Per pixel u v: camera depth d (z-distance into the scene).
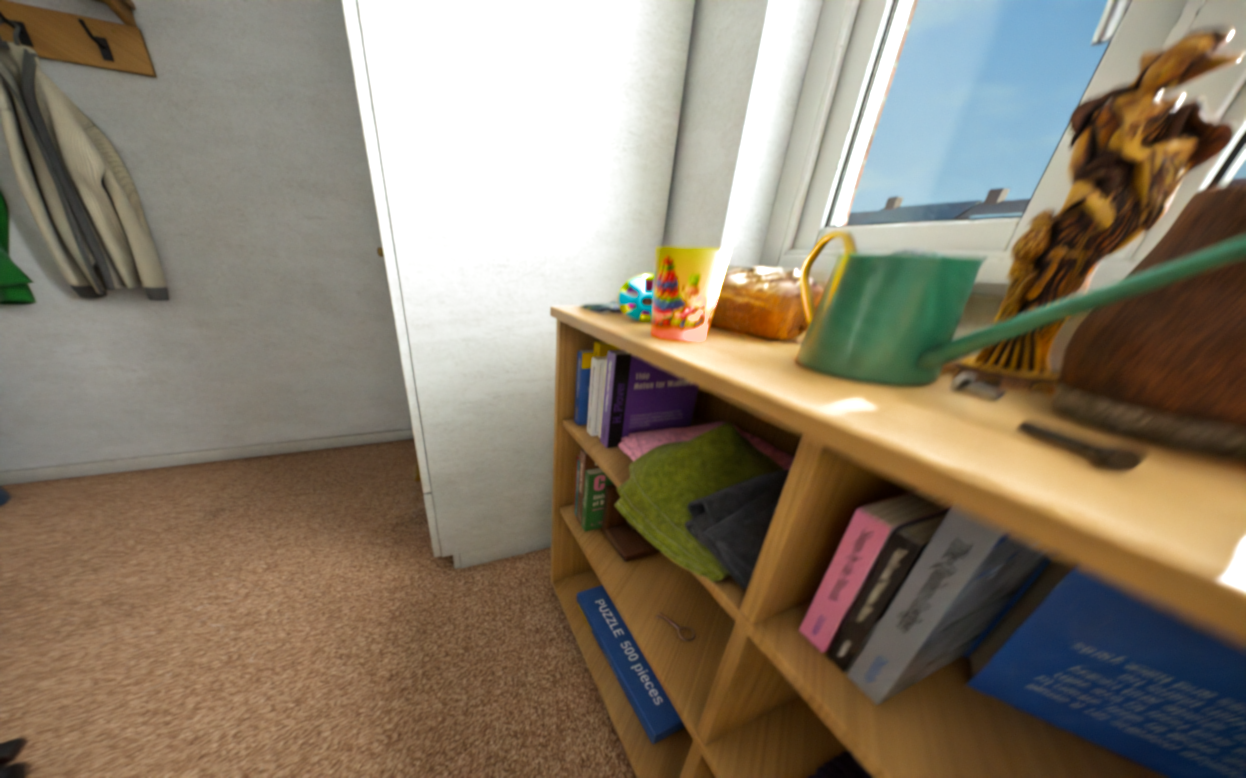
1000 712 0.313
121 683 0.807
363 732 0.748
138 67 1.102
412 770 0.698
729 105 0.720
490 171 0.739
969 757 0.282
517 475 1.076
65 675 0.815
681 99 0.812
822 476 0.304
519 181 0.764
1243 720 0.247
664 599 0.693
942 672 0.342
